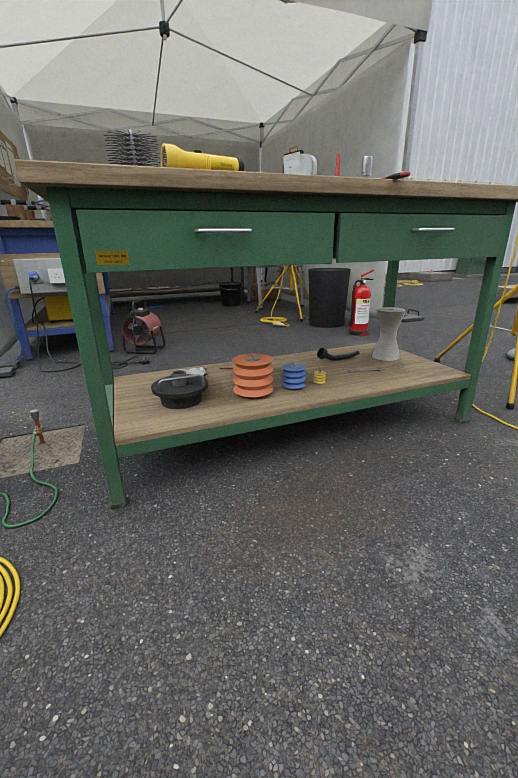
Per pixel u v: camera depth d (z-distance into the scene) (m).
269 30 3.214
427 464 1.233
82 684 0.630
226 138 4.933
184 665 0.655
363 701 0.599
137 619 0.738
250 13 3.102
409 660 0.657
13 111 4.075
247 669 0.647
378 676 0.633
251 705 0.597
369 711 0.586
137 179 0.770
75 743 0.555
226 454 1.314
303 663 0.655
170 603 0.770
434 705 0.592
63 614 0.751
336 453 1.307
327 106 3.503
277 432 1.461
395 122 2.741
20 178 0.700
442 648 0.675
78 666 0.657
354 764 0.527
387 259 1.096
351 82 3.136
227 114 4.758
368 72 2.935
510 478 1.152
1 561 0.874
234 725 0.572
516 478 1.152
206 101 4.472
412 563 0.854
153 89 4.161
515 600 0.762
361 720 0.575
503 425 1.482
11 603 0.776
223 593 0.789
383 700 0.600
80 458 1.306
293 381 1.286
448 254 1.174
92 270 0.822
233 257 0.927
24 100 4.078
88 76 3.883
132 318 2.576
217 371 1.518
